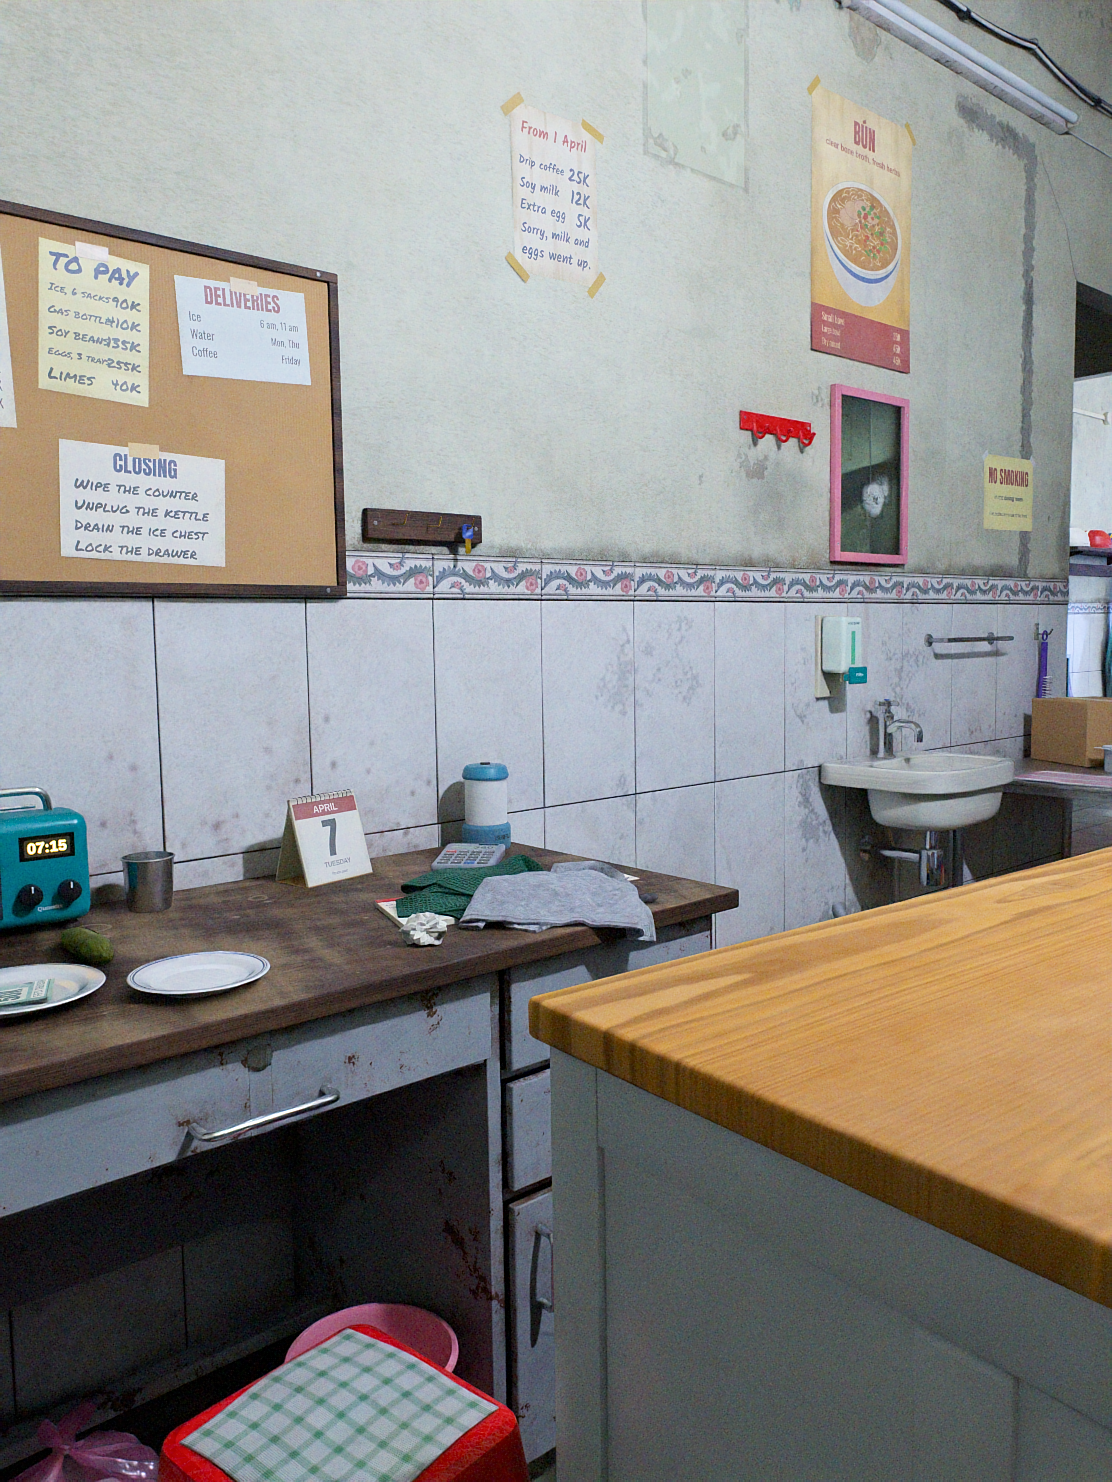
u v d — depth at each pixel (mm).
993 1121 545
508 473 2073
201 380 1668
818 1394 582
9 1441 1443
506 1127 1443
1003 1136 529
